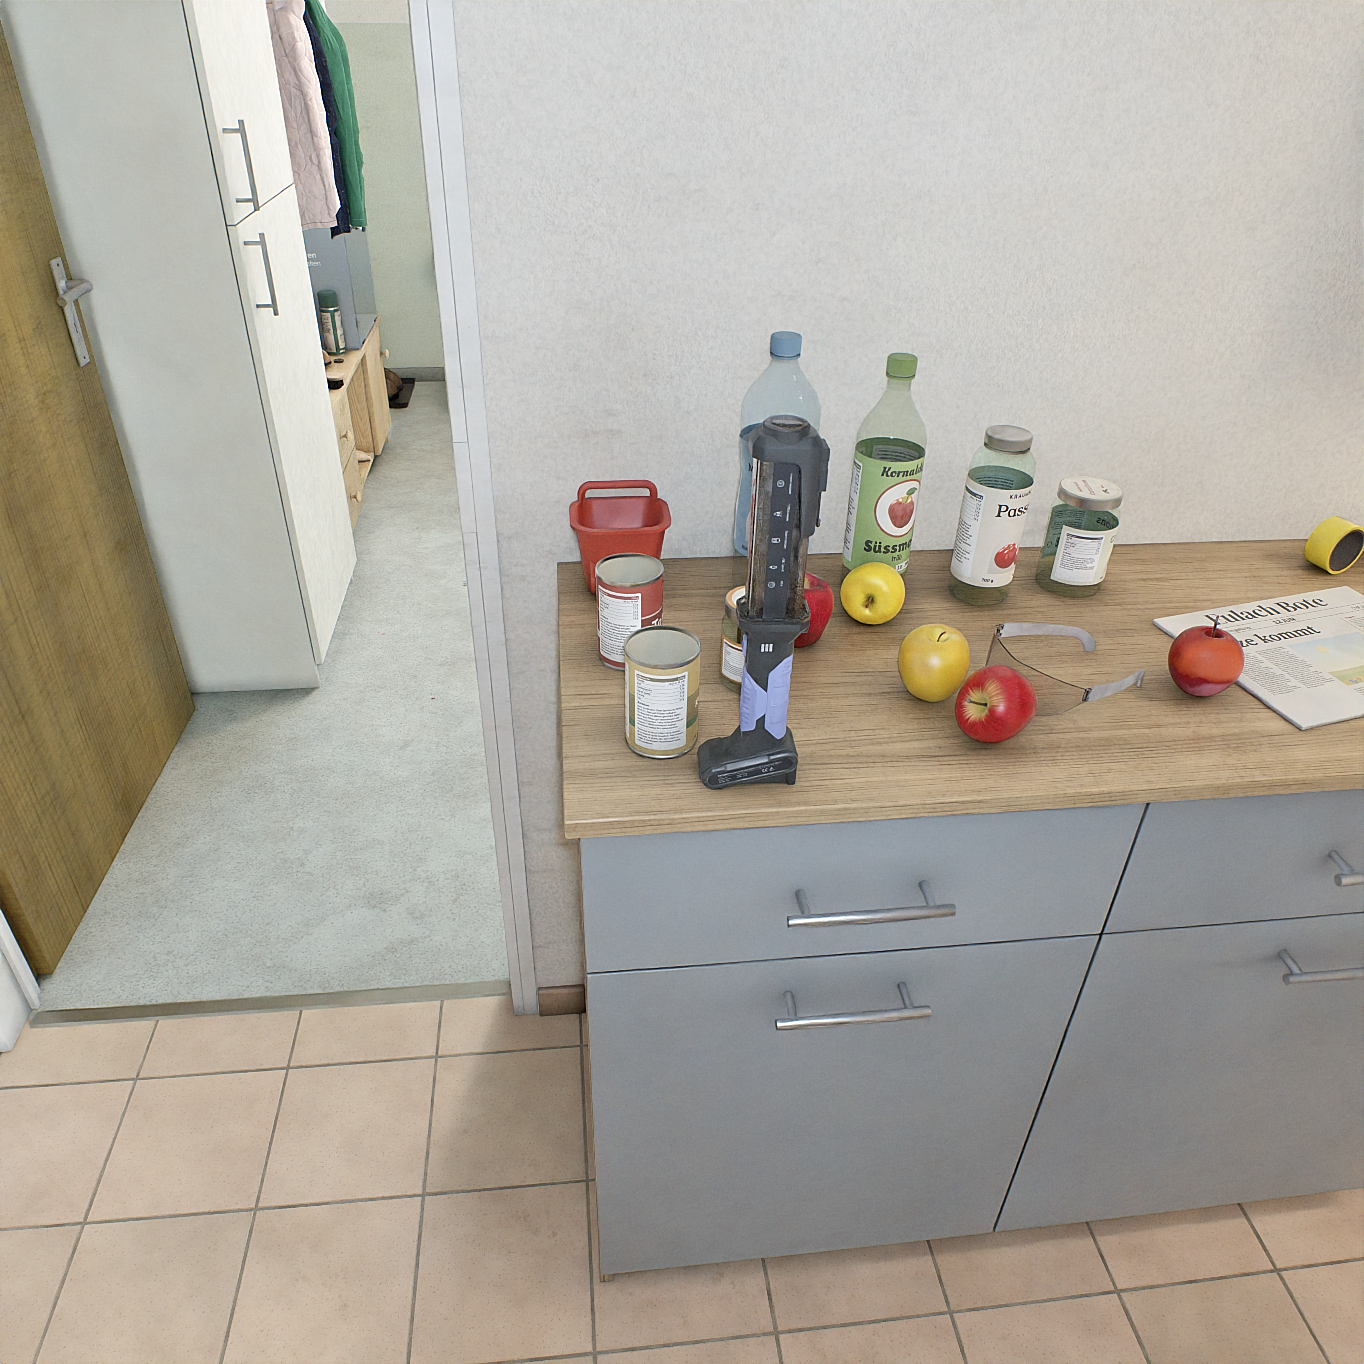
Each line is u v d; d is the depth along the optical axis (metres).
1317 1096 1.363
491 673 1.436
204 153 1.995
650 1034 1.128
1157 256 1.223
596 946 1.041
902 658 1.081
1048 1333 1.408
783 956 1.081
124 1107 1.669
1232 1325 1.419
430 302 4.670
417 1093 1.704
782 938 1.065
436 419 4.421
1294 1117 1.386
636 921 1.027
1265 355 1.309
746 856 0.995
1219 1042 1.264
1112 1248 1.509
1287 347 1.306
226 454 2.329
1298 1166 1.464
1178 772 1.007
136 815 2.245
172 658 2.459
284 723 2.562
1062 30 1.078
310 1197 1.550
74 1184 1.556
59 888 1.915
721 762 0.962
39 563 1.876
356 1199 1.551
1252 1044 1.275
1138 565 1.384
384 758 2.453
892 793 0.972
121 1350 1.363
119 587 2.193
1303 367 1.324
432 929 2.007
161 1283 1.438
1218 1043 1.265
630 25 1.034
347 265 3.379
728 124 1.094
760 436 0.794
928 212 1.167
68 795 1.958
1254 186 1.190
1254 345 1.299
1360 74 1.133
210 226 2.067
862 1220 1.402
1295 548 1.441
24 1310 1.401
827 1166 1.316
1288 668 1.162
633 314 1.194
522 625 1.406
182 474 2.343
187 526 2.413
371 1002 1.855
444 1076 1.733
